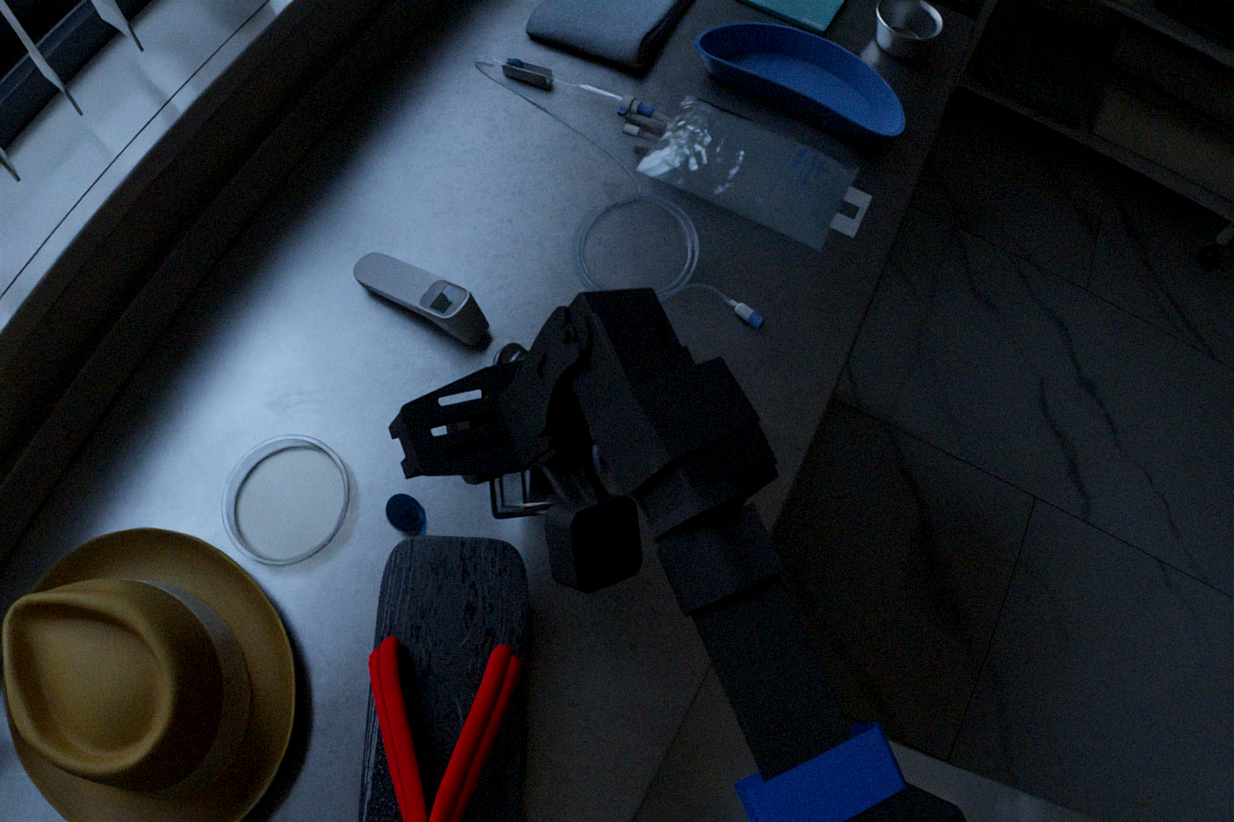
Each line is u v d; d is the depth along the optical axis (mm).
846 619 1518
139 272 734
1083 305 1798
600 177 810
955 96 2064
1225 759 1372
